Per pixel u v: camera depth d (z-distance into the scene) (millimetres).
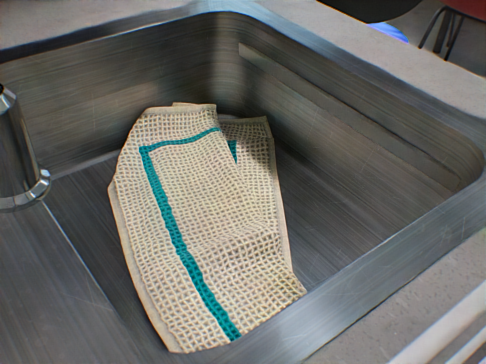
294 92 606
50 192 590
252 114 695
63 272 307
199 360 266
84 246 529
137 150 637
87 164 631
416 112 472
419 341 142
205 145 648
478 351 279
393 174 524
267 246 511
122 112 626
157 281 479
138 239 533
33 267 309
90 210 570
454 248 337
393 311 297
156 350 270
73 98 574
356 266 320
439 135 461
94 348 269
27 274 305
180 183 596
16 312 285
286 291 478
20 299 291
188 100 683
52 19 593
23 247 321
